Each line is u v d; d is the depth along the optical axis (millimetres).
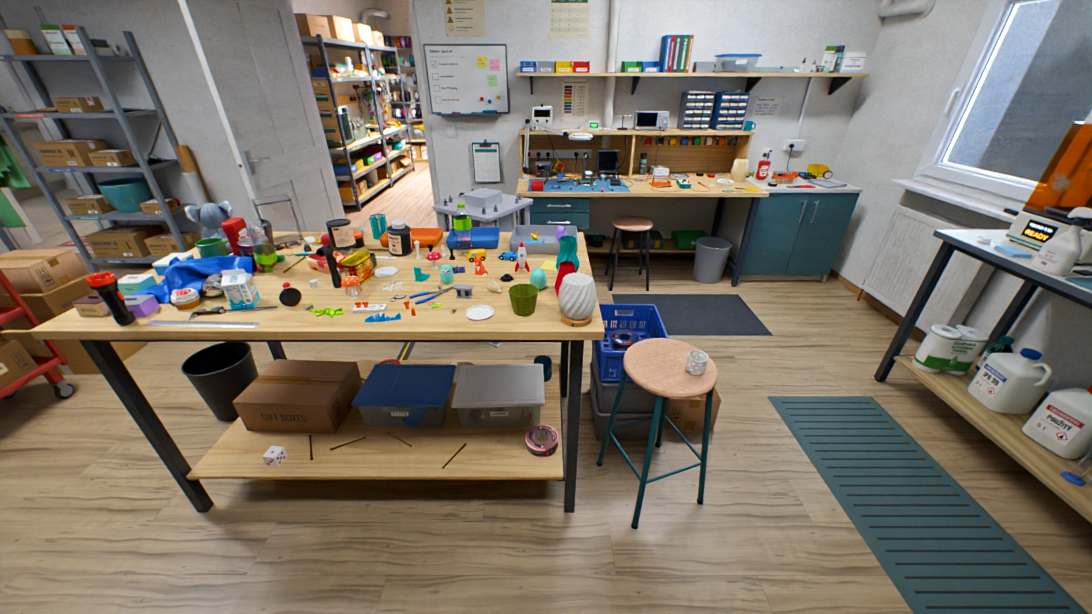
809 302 3094
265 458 1526
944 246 1909
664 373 1373
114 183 3387
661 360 1435
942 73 2525
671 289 3275
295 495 1680
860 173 3184
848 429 1988
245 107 2609
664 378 1351
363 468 1536
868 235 3104
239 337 1137
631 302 3079
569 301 1105
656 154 3155
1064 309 1929
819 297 3163
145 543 1508
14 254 2177
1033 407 1863
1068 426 1587
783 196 3014
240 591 1370
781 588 1380
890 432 1972
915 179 2709
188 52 3058
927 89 2624
